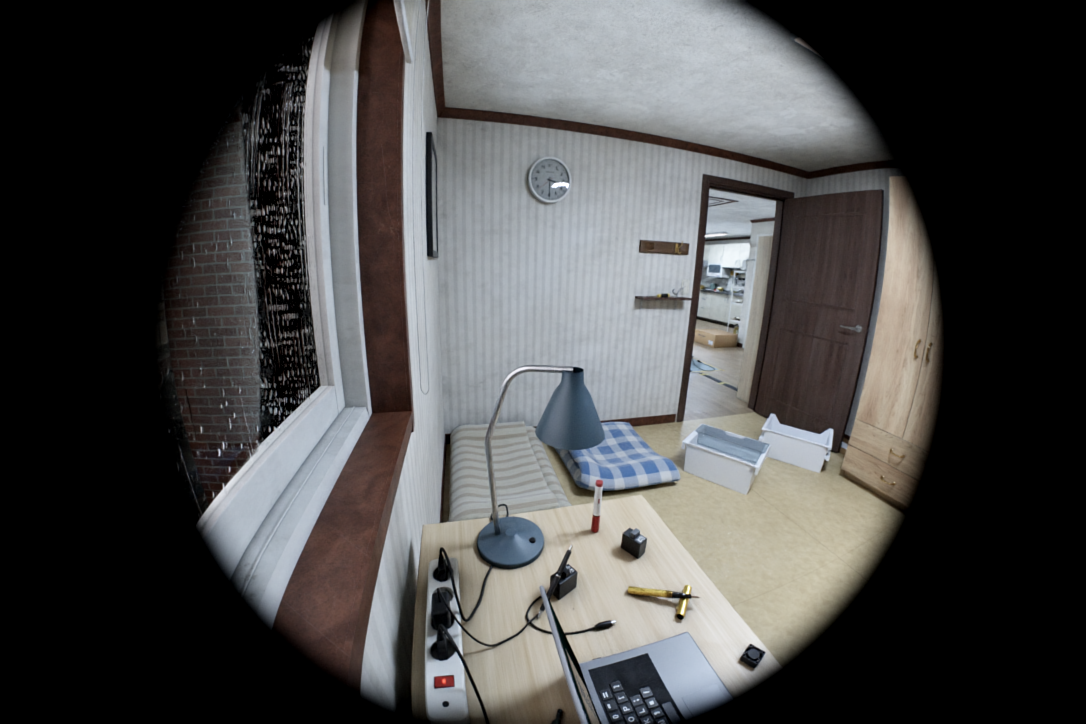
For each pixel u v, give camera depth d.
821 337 2.596
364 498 0.533
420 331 1.188
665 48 1.343
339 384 0.763
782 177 2.794
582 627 0.554
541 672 0.474
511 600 0.605
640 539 0.713
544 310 2.533
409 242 0.953
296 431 0.538
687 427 2.964
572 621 0.566
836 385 2.481
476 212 2.264
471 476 1.957
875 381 1.929
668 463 2.165
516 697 0.432
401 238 0.778
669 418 3.038
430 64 1.425
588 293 2.589
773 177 2.770
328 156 0.673
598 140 2.349
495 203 2.281
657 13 1.112
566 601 0.607
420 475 1.043
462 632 0.535
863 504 1.846
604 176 2.419
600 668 0.468
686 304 2.824
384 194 0.747
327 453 0.600
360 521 0.481
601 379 2.783
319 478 0.525
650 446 2.629
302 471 0.538
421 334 1.216
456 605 0.545
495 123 2.162
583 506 0.880
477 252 2.324
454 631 0.498
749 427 2.971
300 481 0.512
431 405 1.526
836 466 2.300
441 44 1.349
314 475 0.532
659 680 0.444
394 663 0.474
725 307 8.661
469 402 2.549
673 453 2.532
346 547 0.429
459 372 2.479
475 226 2.283
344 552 0.420
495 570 0.672
